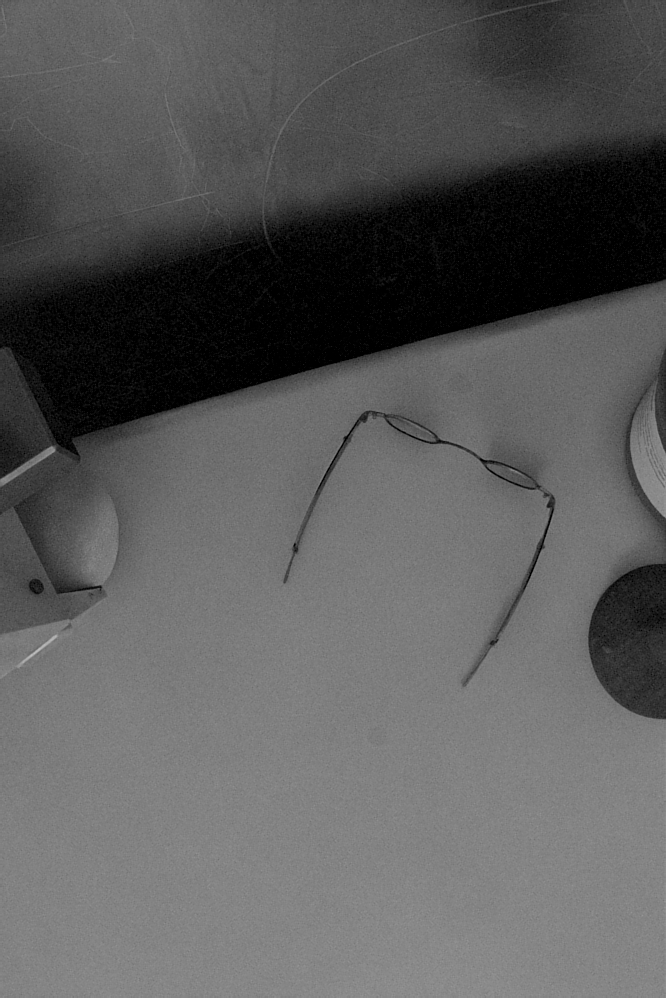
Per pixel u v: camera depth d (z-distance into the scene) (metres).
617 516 0.449
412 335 0.590
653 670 0.411
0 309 0.417
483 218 0.470
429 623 0.435
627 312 0.479
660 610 0.406
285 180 0.390
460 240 0.486
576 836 0.408
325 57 0.320
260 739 0.421
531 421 0.462
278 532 0.447
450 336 0.478
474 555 0.444
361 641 0.433
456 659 0.431
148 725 0.423
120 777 0.416
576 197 0.473
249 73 0.318
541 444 0.459
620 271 0.582
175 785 0.415
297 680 0.428
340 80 0.336
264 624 0.435
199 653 0.432
